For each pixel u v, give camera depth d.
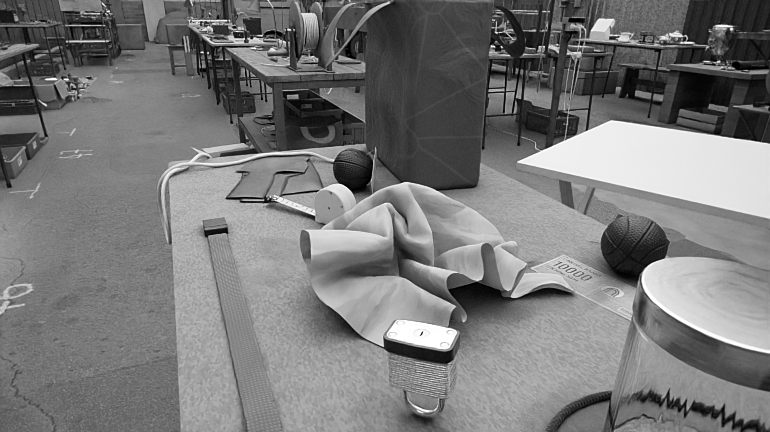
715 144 1.427
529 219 0.774
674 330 0.269
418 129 0.828
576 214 0.796
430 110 0.825
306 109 3.382
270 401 0.404
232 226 0.733
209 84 6.612
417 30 0.767
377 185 0.910
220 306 0.538
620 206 2.895
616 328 0.512
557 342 0.489
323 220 0.740
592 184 1.124
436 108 0.828
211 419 0.392
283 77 2.163
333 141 2.514
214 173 0.960
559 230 0.737
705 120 4.680
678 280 0.304
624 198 3.018
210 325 0.506
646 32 5.216
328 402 0.410
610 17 6.896
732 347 0.248
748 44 5.302
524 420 0.396
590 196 1.581
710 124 4.643
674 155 1.311
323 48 0.949
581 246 0.688
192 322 0.511
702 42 5.746
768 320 0.266
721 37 4.705
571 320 0.524
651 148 1.374
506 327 0.511
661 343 0.278
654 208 2.872
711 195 1.030
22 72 7.840
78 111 5.169
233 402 0.409
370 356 0.465
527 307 0.546
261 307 0.538
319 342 0.483
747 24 5.291
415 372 0.367
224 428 0.384
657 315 0.279
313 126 2.594
